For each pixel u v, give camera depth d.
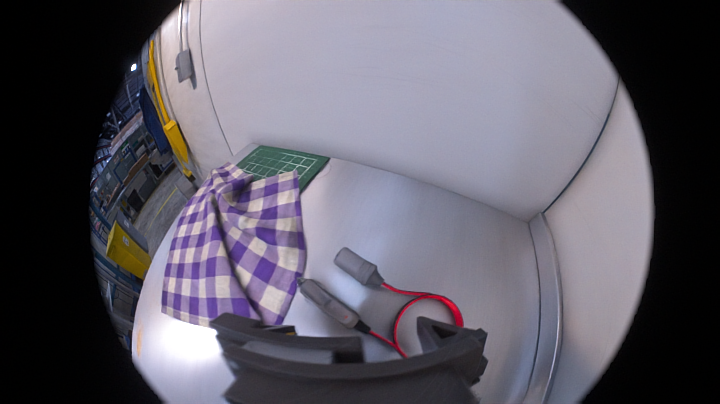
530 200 0.214
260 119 0.287
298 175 0.263
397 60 0.149
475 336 0.063
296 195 0.233
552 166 0.149
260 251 0.175
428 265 0.186
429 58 0.134
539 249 0.188
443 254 0.196
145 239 0.693
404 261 0.188
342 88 0.202
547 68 0.059
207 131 0.379
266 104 0.252
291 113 0.259
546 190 0.182
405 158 0.267
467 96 0.154
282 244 0.170
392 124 0.228
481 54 0.102
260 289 0.147
